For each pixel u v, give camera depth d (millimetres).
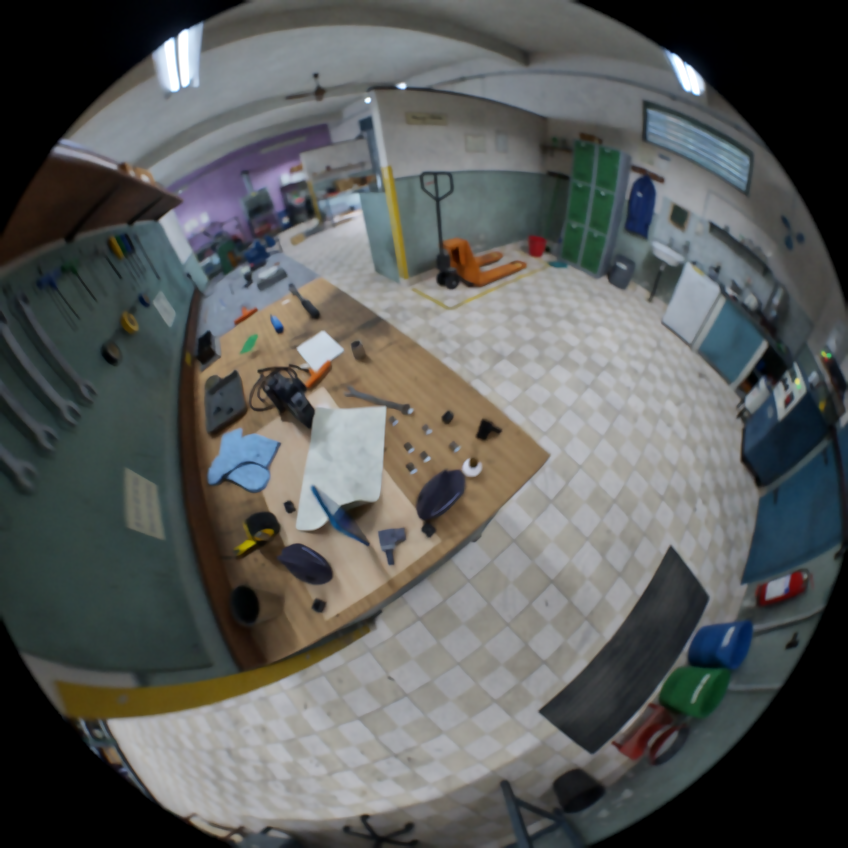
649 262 1971
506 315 2171
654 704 400
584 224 2138
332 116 3461
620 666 681
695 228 1102
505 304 2270
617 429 1441
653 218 1523
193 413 692
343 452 552
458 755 576
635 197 1494
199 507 477
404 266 2387
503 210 2477
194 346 963
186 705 115
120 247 368
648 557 977
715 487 1030
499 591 1078
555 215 2671
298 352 769
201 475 564
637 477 1244
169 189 2912
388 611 1088
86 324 235
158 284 723
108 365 314
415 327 2187
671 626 688
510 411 1621
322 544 450
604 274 2589
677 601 759
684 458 1219
